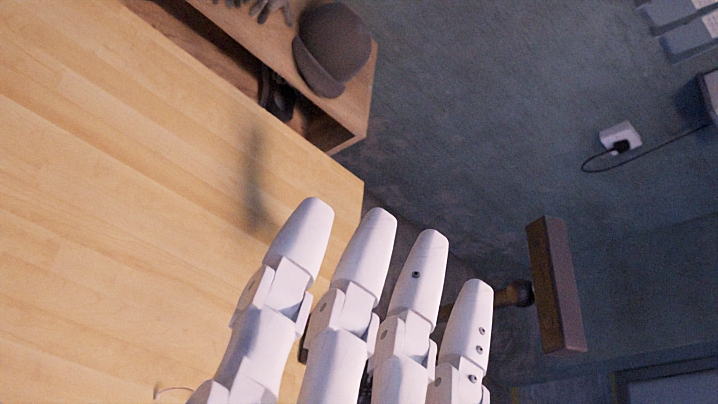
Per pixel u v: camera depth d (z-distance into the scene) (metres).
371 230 0.176
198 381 0.602
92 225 0.573
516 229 2.264
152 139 0.654
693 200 2.021
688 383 3.025
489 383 2.335
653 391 3.118
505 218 2.213
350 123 1.406
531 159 1.935
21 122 0.555
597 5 1.458
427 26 1.557
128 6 1.306
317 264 0.157
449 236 2.349
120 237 0.590
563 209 2.134
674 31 1.471
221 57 1.464
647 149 1.845
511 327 2.385
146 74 0.677
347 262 0.168
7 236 0.514
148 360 0.570
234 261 0.683
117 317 0.562
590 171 1.873
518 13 1.498
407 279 0.180
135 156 0.632
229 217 0.698
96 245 0.569
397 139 1.921
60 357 0.514
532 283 0.569
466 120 1.821
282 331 0.139
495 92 1.718
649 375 3.157
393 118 1.845
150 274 0.601
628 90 1.663
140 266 0.596
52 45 0.603
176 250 0.632
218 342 0.633
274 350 0.134
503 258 2.440
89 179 0.586
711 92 1.545
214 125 0.727
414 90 1.743
